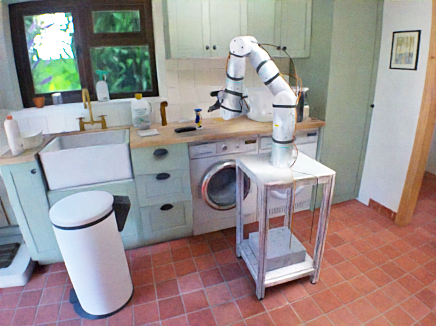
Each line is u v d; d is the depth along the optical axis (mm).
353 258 1843
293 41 2150
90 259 1278
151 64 2265
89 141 2021
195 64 2244
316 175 1334
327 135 2242
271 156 1488
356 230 2168
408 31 1849
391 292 1510
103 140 2057
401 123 2076
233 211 2201
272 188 1283
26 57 1917
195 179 1981
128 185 1777
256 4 1946
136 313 1450
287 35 2115
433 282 1535
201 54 1924
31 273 1693
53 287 1607
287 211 1878
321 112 2207
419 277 1596
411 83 1930
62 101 2107
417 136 1932
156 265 1843
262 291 1510
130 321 1395
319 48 2109
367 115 2337
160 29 2064
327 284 1628
